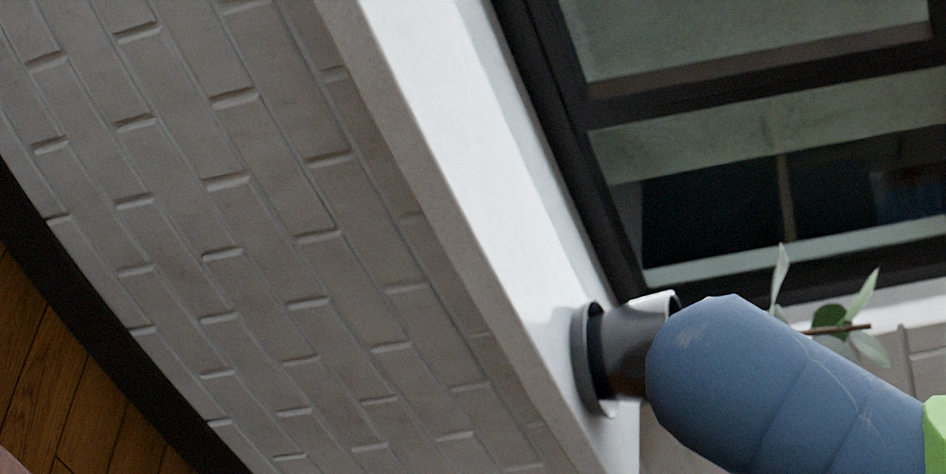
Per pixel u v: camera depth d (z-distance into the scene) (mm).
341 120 1113
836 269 1550
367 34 796
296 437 1454
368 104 839
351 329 1331
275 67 1041
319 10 773
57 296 1173
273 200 1156
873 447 84
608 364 1197
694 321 87
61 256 1131
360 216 1197
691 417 84
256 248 1200
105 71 993
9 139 1015
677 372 85
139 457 1321
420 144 876
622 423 1365
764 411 84
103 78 998
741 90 1285
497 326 1042
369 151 1138
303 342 1323
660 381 86
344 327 1316
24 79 972
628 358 1193
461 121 972
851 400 86
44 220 1100
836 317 1310
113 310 1225
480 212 982
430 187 909
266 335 1303
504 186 1070
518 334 1055
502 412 1486
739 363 85
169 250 1177
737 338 86
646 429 1562
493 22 1126
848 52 1270
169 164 1094
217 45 1009
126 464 1283
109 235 1143
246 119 1075
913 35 1283
